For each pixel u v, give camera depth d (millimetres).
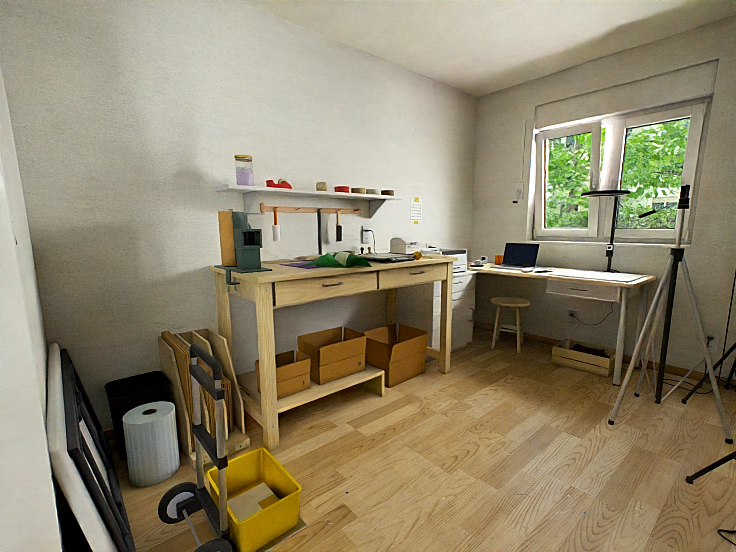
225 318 2198
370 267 2096
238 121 2203
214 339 2107
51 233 1712
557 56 2859
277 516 1312
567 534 1351
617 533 1358
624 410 2237
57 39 1654
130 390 1943
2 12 1541
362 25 2390
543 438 1945
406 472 1681
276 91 2336
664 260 2735
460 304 3171
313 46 2469
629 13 2299
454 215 3714
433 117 3333
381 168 2993
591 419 2134
